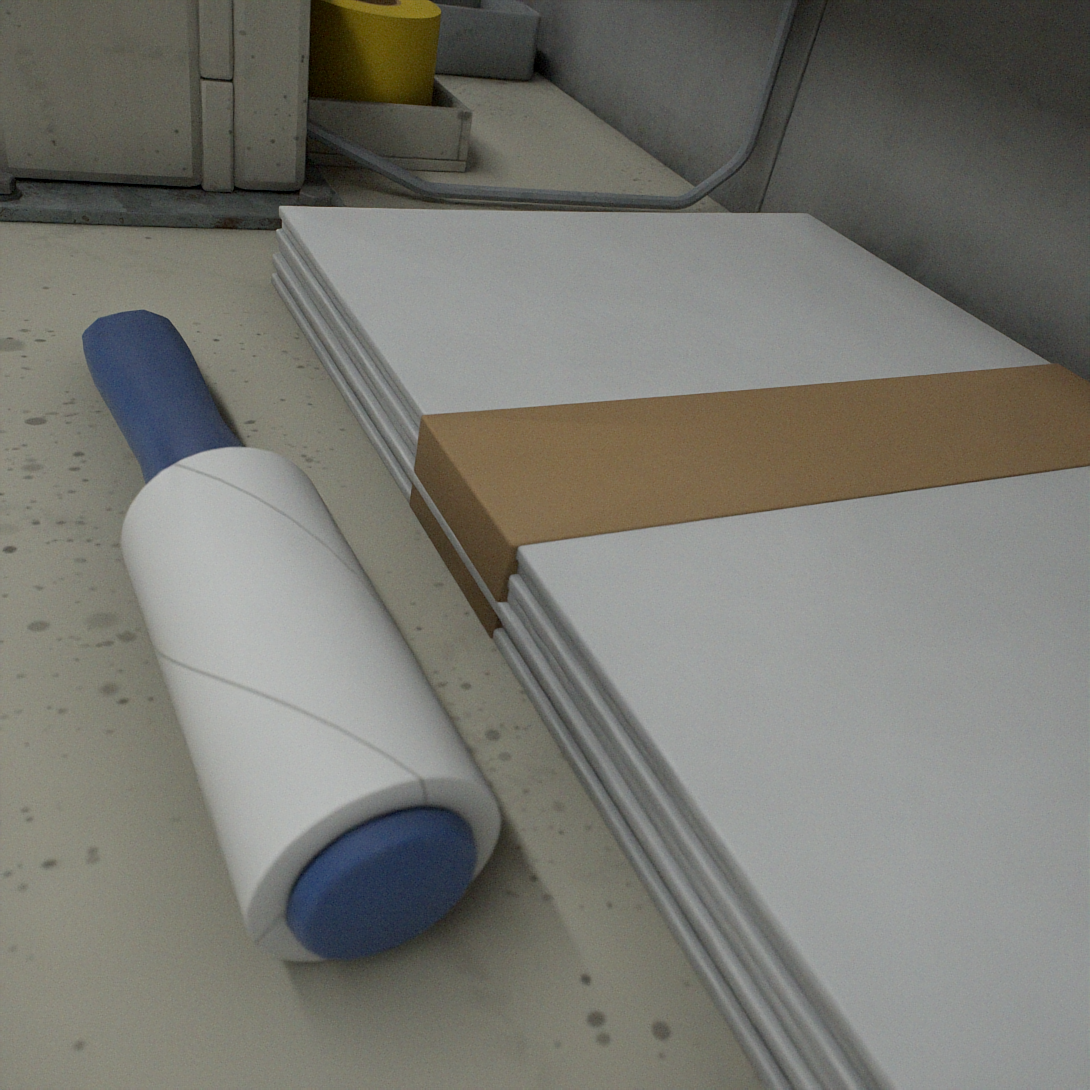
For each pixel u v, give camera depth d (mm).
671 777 200
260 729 177
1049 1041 168
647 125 646
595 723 224
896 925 180
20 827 200
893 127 478
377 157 486
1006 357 394
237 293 392
